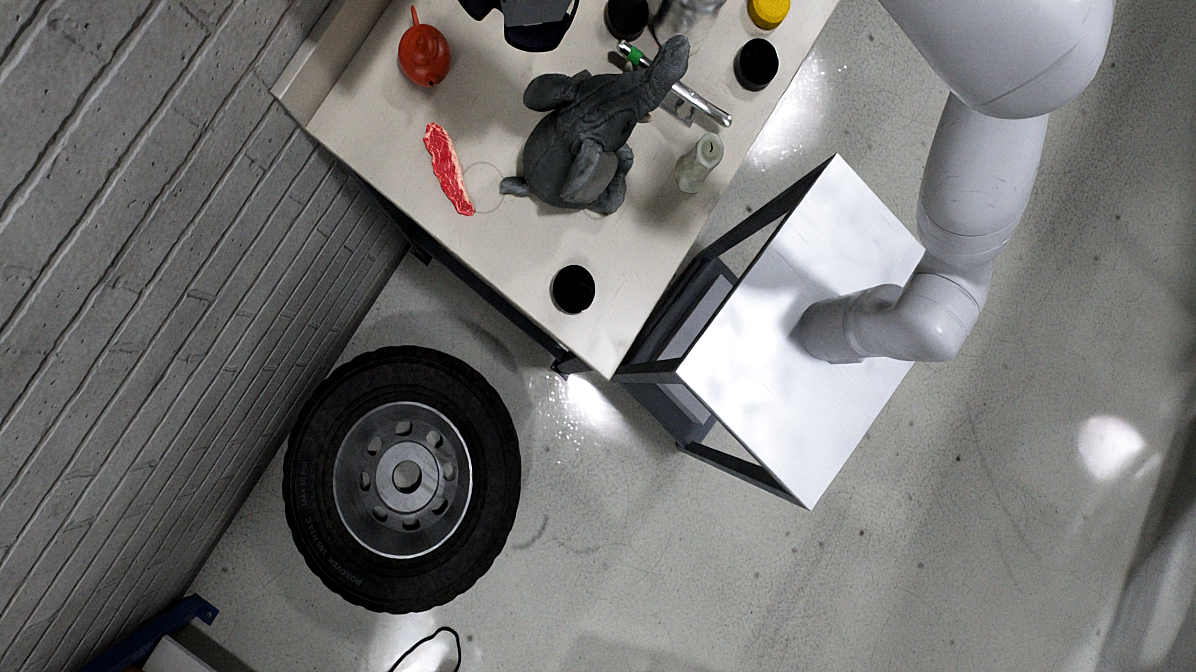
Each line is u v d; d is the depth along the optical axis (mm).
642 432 1916
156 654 1535
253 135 876
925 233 609
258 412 1505
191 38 680
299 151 1010
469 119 979
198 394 1168
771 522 1960
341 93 957
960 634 2029
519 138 988
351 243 1436
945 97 2061
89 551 1126
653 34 1018
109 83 619
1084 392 2101
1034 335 2083
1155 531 2123
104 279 768
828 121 2009
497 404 1694
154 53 647
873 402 1064
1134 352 2127
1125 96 2143
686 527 1926
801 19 1050
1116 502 2107
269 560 1778
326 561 1616
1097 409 2106
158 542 1395
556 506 1879
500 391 1866
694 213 1020
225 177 872
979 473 2049
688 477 1930
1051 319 2092
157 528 1346
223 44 728
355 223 1391
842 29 2022
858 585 1990
